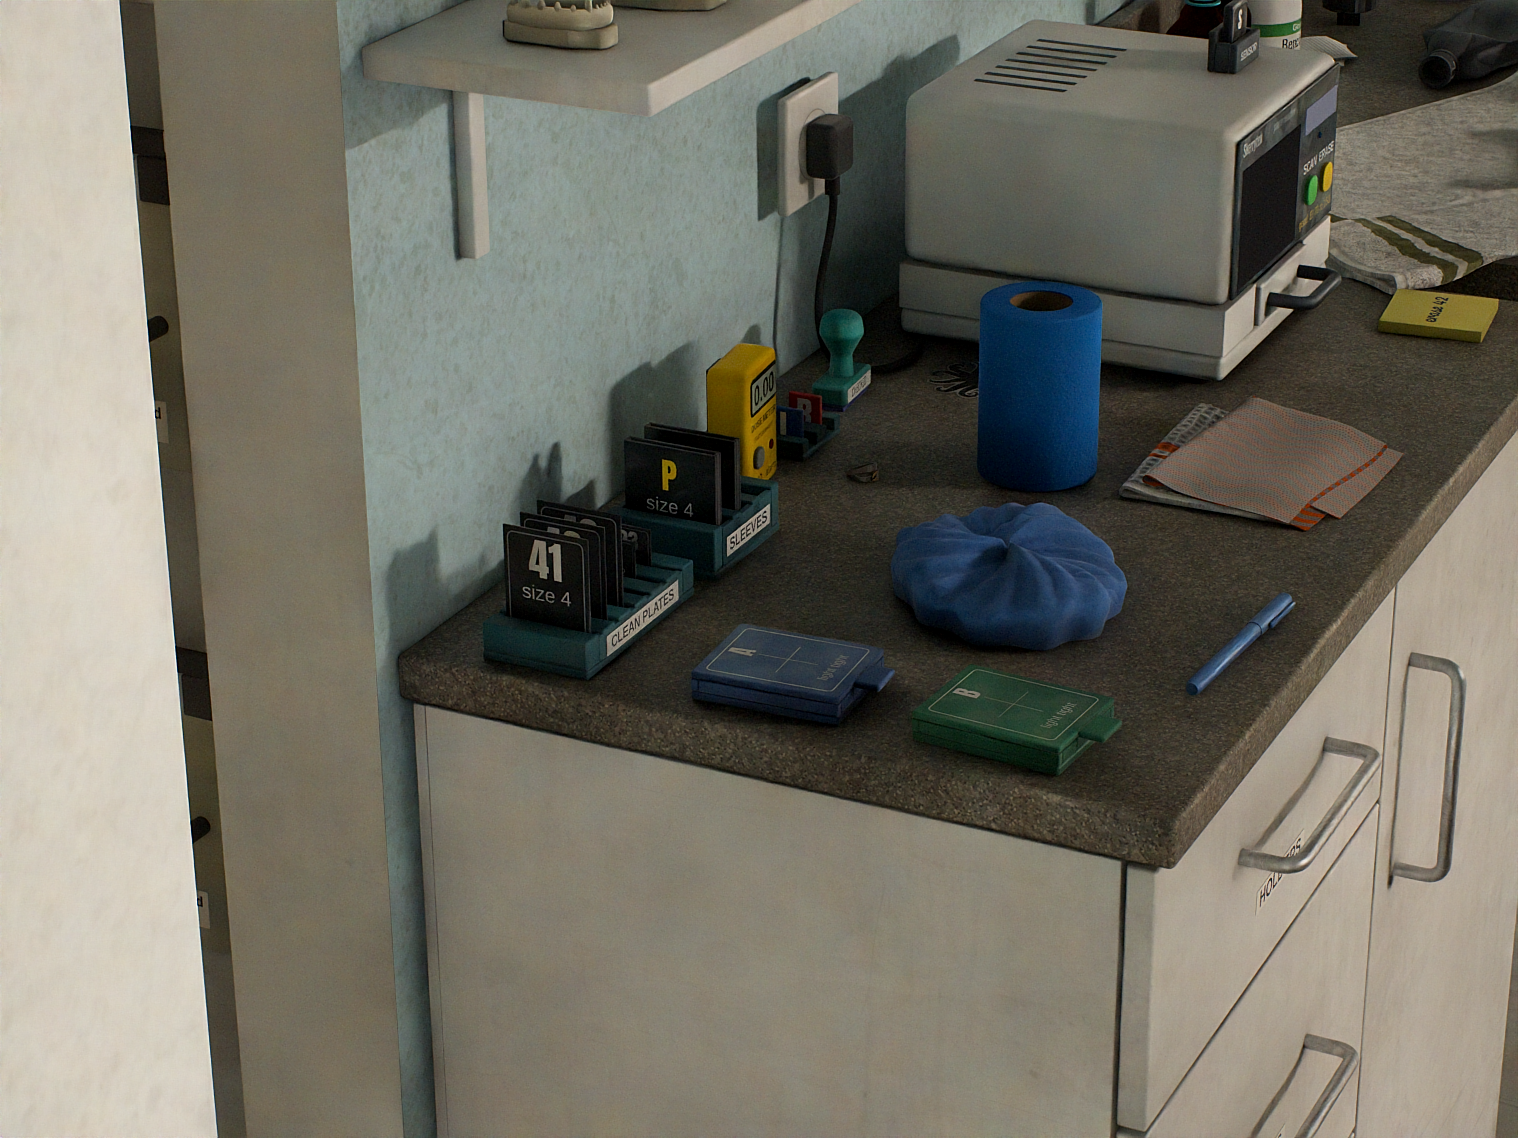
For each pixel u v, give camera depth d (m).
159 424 2.306
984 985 1.910
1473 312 2.520
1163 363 2.405
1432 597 2.300
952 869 1.890
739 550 2.131
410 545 2.010
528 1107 2.102
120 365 0.629
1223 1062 2.024
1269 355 2.466
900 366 2.445
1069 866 1.854
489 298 2.043
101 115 0.611
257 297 1.935
